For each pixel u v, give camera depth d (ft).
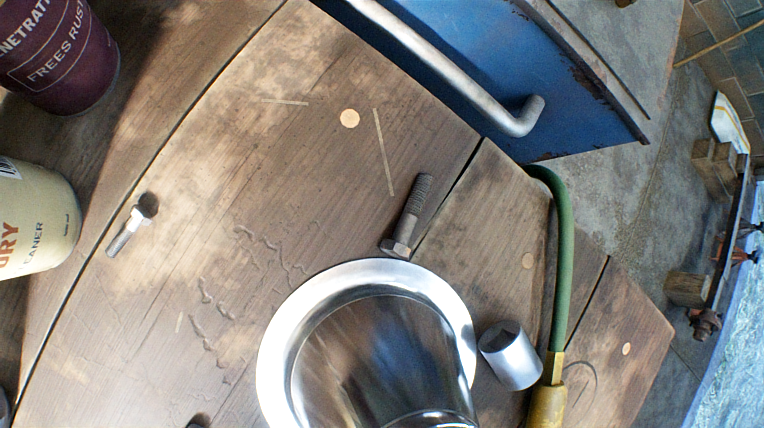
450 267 0.853
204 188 0.710
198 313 0.703
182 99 0.698
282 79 0.753
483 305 0.877
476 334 0.872
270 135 0.746
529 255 0.913
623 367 1.033
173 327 0.688
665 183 5.316
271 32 0.746
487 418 0.883
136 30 0.666
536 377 0.792
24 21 0.331
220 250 0.717
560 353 0.857
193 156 0.704
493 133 1.412
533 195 0.922
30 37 0.360
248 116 0.734
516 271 0.904
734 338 6.382
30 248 0.462
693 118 5.712
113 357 0.649
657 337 1.088
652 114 0.874
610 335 1.009
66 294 0.627
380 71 0.811
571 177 4.642
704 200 5.756
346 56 0.790
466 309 0.864
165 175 0.688
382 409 0.521
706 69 5.913
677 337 5.473
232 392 0.716
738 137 5.761
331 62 0.781
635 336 1.048
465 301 0.864
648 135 0.883
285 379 0.734
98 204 0.649
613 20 0.843
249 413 0.724
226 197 0.722
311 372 0.648
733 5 4.366
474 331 0.870
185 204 0.699
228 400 0.713
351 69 0.793
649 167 5.179
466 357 0.855
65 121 0.626
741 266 6.375
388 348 0.624
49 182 0.534
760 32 4.296
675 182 5.418
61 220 0.550
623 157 4.978
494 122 1.039
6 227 0.387
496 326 0.871
